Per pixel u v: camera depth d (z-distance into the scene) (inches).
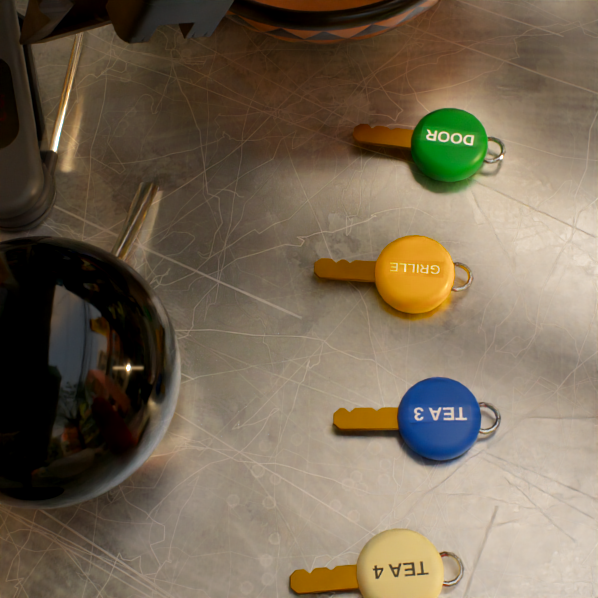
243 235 20.77
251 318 20.21
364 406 19.53
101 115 21.81
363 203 20.84
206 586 18.65
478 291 20.12
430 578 18.02
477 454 19.13
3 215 20.50
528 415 19.31
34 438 16.37
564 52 21.66
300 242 20.65
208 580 18.69
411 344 19.86
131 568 18.83
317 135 21.38
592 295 19.97
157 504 19.17
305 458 19.28
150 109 21.79
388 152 21.17
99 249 17.62
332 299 20.24
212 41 22.23
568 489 18.84
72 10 19.44
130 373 16.62
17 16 22.10
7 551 19.05
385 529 18.79
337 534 18.81
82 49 22.35
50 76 22.18
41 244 17.14
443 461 19.12
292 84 21.79
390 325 20.00
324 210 20.84
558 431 19.18
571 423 19.21
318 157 21.22
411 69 21.74
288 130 21.46
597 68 21.50
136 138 21.60
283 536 18.86
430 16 22.12
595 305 19.90
